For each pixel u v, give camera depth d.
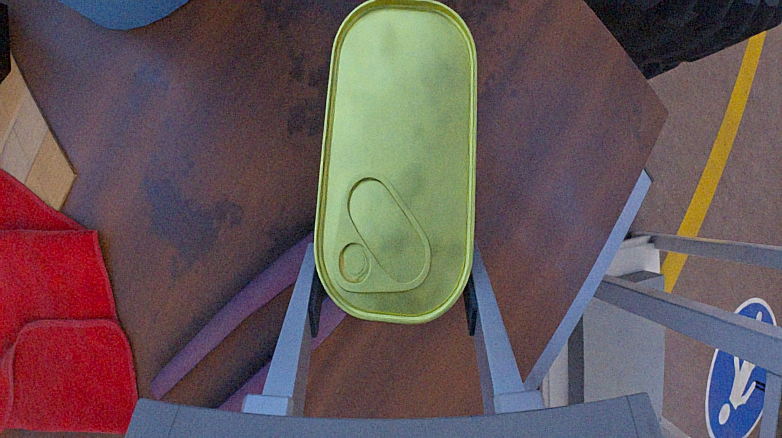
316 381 0.294
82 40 0.282
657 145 1.234
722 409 1.268
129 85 0.285
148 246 0.288
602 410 0.097
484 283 0.161
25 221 0.278
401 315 0.161
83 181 0.285
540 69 0.293
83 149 0.285
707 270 1.251
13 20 0.278
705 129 1.239
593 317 0.984
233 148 0.289
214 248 0.290
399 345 0.295
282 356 0.137
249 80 0.288
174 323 0.290
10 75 0.276
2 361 0.276
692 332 0.471
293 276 0.278
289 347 0.140
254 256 0.291
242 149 0.289
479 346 0.150
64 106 0.283
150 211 0.288
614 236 0.331
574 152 0.295
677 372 1.256
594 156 0.296
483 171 0.294
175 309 0.290
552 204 0.296
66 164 0.281
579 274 0.298
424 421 0.099
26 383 0.283
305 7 0.288
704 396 1.264
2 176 0.276
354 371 0.295
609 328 0.987
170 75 0.286
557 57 0.293
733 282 1.257
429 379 0.296
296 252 0.277
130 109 0.285
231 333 0.292
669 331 1.251
